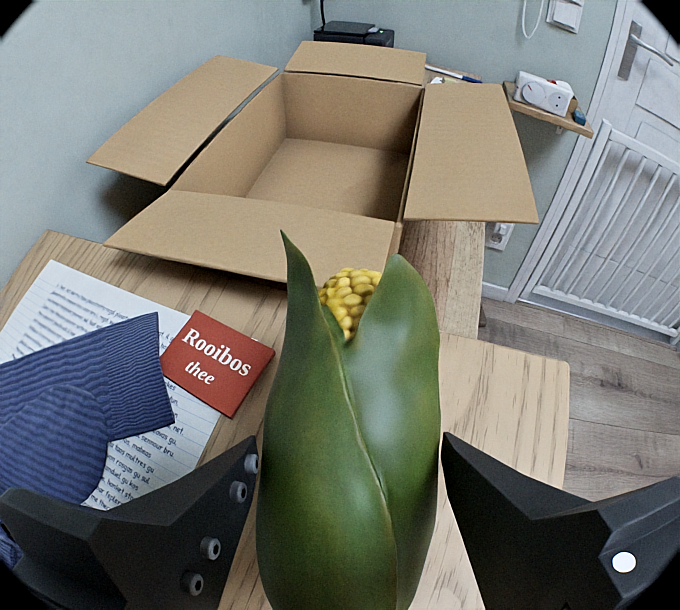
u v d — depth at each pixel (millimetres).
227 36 468
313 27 751
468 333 342
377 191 452
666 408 1049
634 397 1095
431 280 377
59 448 164
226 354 209
